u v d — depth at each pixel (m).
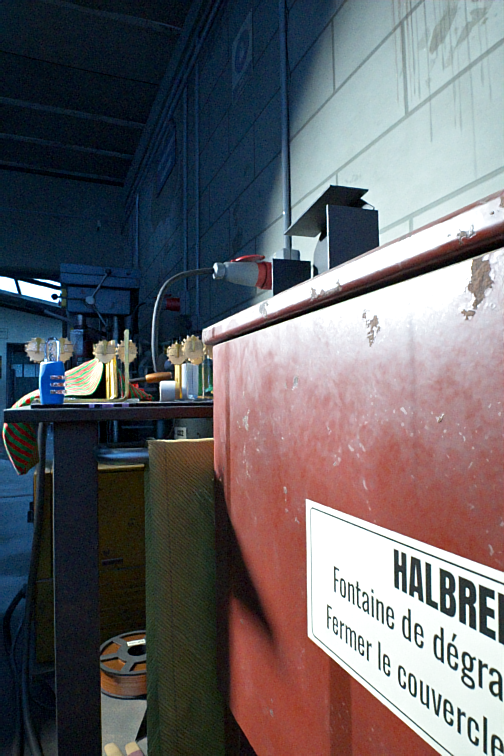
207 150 2.101
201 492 0.402
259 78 1.570
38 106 3.142
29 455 0.847
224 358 0.361
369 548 0.194
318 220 0.774
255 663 0.304
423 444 0.167
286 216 1.351
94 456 0.419
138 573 1.411
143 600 1.414
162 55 2.679
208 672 0.401
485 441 0.143
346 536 0.210
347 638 0.208
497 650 0.137
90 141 3.665
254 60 1.610
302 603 0.247
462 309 0.151
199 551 0.401
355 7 1.062
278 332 0.275
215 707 0.403
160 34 2.510
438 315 0.161
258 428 0.301
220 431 0.369
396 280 0.186
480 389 0.145
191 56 2.369
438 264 0.164
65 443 0.439
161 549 0.388
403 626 0.175
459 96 0.787
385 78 0.967
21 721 1.206
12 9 2.284
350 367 0.209
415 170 0.888
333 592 0.219
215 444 0.380
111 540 1.385
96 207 4.430
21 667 1.253
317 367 0.235
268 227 1.498
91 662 0.439
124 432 3.746
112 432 2.463
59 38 2.486
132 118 3.345
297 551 0.253
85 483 0.444
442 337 0.159
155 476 0.388
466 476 0.149
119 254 4.498
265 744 0.289
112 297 2.454
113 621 1.377
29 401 0.821
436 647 0.159
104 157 3.927
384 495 0.187
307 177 1.269
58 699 0.426
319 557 0.231
